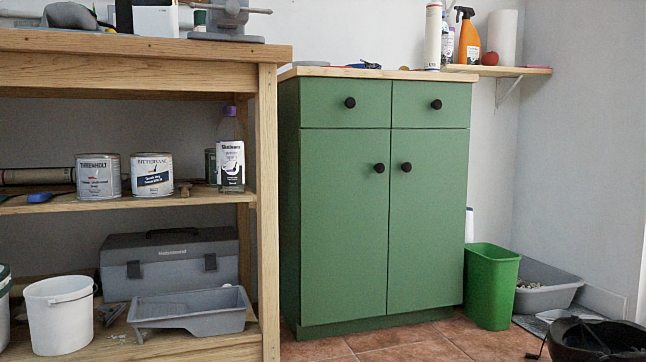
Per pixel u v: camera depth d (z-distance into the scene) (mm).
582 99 1676
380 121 1346
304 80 1255
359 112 1320
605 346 1204
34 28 890
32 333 1035
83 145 1459
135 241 1402
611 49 1556
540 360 1307
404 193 1405
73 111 1437
